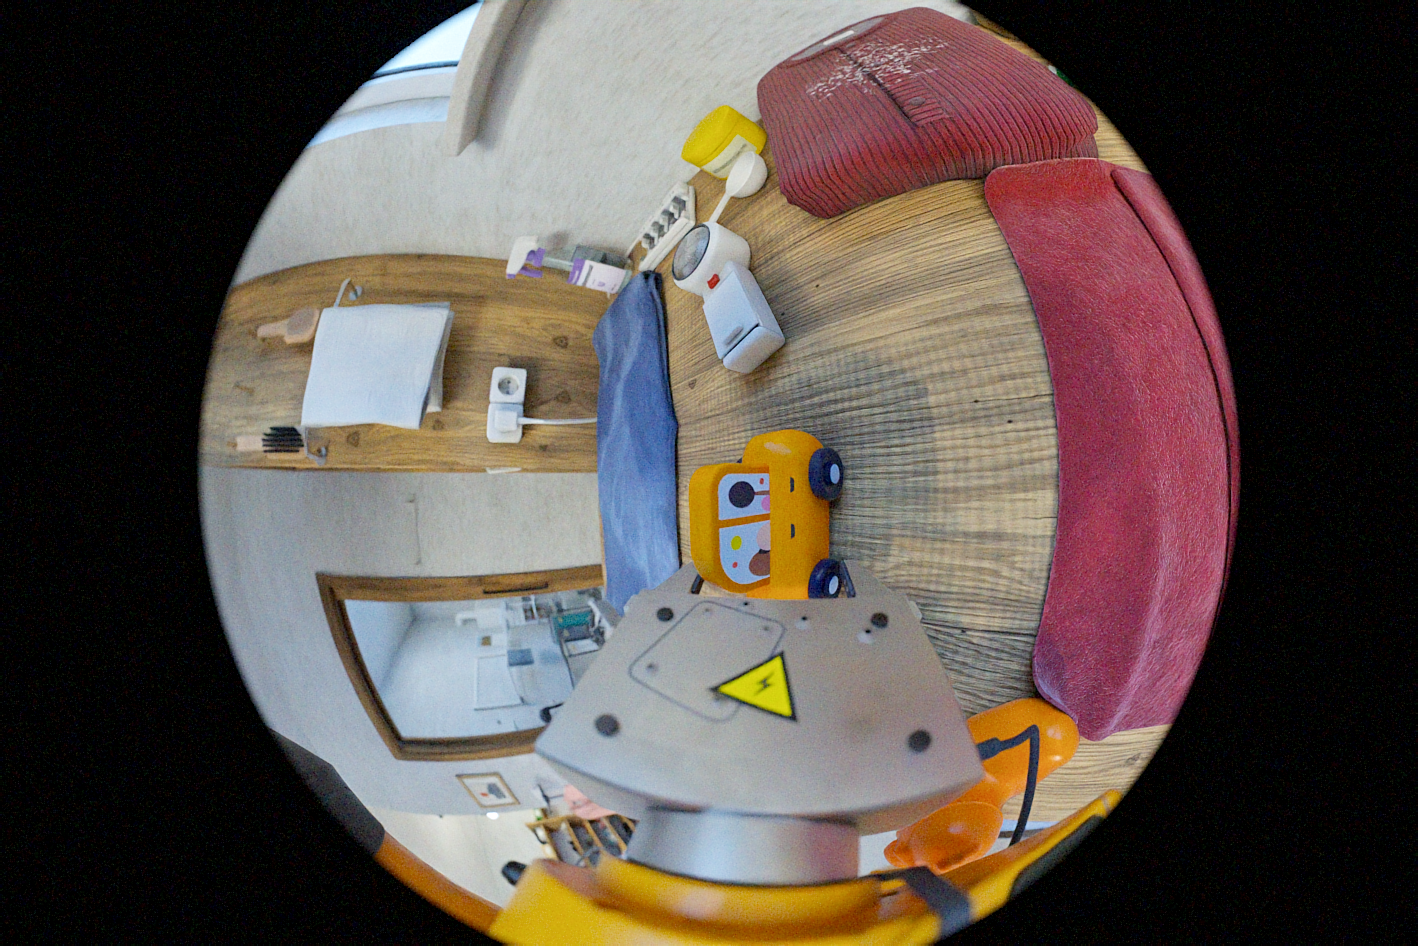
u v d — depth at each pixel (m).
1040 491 0.082
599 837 1.478
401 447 0.320
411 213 0.190
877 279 0.143
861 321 0.155
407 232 0.222
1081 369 0.059
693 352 0.293
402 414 0.271
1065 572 0.065
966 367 0.110
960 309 0.107
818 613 0.089
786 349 0.202
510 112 0.119
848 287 0.159
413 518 0.758
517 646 2.250
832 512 0.175
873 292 0.146
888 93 0.056
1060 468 0.072
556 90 0.115
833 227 0.161
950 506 0.119
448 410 0.382
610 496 0.423
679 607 0.098
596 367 0.571
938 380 0.123
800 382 0.193
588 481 1.279
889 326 0.141
